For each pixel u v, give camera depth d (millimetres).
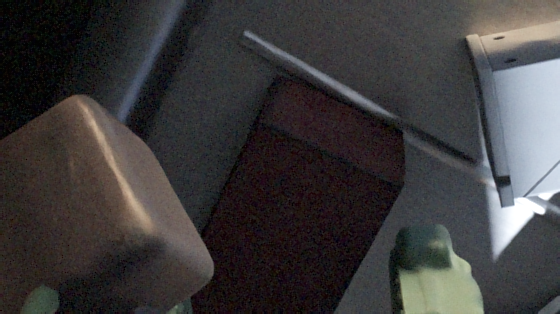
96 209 101
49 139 105
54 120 106
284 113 284
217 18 313
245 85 320
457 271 244
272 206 277
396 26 314
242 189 276
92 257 99
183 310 244
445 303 229
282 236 280
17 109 1152
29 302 93
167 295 113
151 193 106
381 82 320
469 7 312
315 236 280
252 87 321
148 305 111
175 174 331
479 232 337
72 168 103
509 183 281
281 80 311
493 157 281
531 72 272
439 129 325
